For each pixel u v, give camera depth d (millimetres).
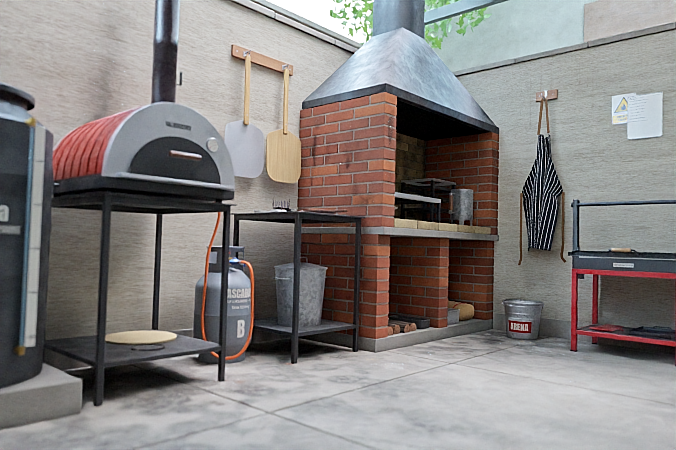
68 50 2606
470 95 4259
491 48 7056
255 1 6664
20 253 1857
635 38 3706
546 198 3916
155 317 2839
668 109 3553
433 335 3658
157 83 2311
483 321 4183
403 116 4575
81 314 2642
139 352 2245
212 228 3205
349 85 3527
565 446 1738
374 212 3250
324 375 2605
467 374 2706
